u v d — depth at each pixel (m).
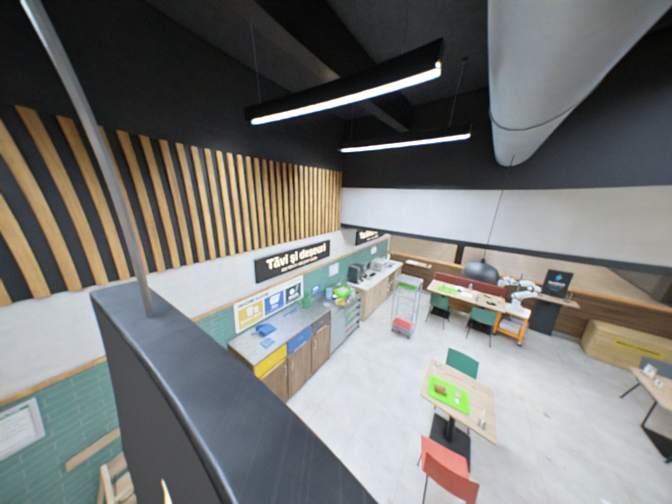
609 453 3.129
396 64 1.179
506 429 3.151
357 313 4.833
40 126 1.567
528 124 1.112
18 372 1.740
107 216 1.803
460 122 2.954
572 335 5.038
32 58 1.549
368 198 3.974
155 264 2.098
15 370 1.729
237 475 0.168
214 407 0.210
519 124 1.113
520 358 4.388
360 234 5.229
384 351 4.253
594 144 2.418
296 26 1.447
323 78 1.878
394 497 2.442
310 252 3.798
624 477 2.941
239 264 2.772
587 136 2.431
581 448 3.112
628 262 2.459
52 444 1.953
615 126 2.346
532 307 5.270
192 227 2.265
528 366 4.222
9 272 1.606
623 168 2.363
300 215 3.463
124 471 2.360
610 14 0.507
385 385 3.557
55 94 1.603
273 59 2.267
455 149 3.036
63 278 1.745
